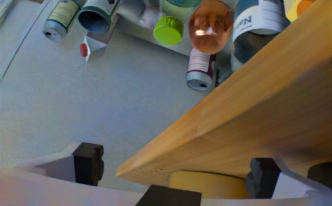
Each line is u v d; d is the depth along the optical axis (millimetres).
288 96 65
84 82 591
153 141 217
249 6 296
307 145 94
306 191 72
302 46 56
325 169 107
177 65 683
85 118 562
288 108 71
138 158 267
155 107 622
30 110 528
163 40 287
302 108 68
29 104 532
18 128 506
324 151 96
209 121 107
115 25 568
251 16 285
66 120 547
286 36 66
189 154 154
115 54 641
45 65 575
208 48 474
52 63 583
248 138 104
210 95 117
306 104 66
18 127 506
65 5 527
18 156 485
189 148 141
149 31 620
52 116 540
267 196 94
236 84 92
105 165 539
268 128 89
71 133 541
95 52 540
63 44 608
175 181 210
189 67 581
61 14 517
